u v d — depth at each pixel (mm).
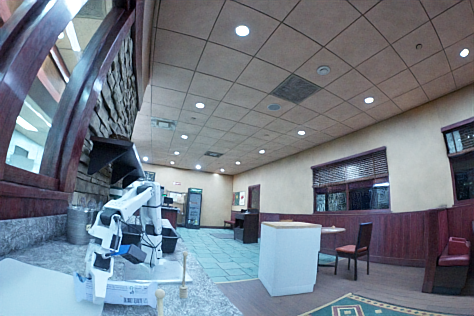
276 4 1418
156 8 1457
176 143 5619
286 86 2695
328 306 1563
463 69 1294
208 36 1871
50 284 217
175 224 6211
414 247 2187
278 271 2067
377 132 3352
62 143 654
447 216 1765
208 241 5658
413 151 2560
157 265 446
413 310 980
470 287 755
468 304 555
